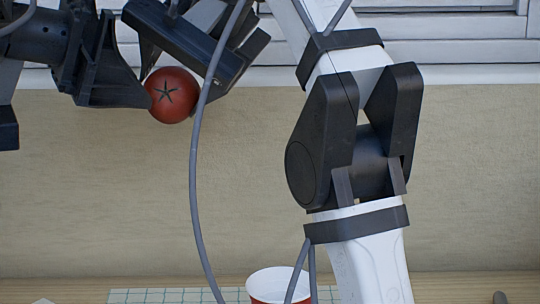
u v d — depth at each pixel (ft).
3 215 4.136
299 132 2.561
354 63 2.484
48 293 4.117
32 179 4.077
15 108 3.955
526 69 4.039
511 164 4.111
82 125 3.991
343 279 2.627
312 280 2.677
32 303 4.036
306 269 4.276
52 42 3.102
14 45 3.062
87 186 4.096
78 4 3.117
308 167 2.548
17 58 3.122
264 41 3.426
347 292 2.620
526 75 3.980
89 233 4.180
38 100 3.945
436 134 4.050
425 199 4.163
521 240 4.251
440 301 4.045
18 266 4.231
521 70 4.025
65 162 4.052
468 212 4.192
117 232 4.182
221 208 4.152
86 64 3.087
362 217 2.543
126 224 4.169
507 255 4.278
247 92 3.957
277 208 4.160
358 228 2.534
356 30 2.536
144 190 4.110
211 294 4.100
